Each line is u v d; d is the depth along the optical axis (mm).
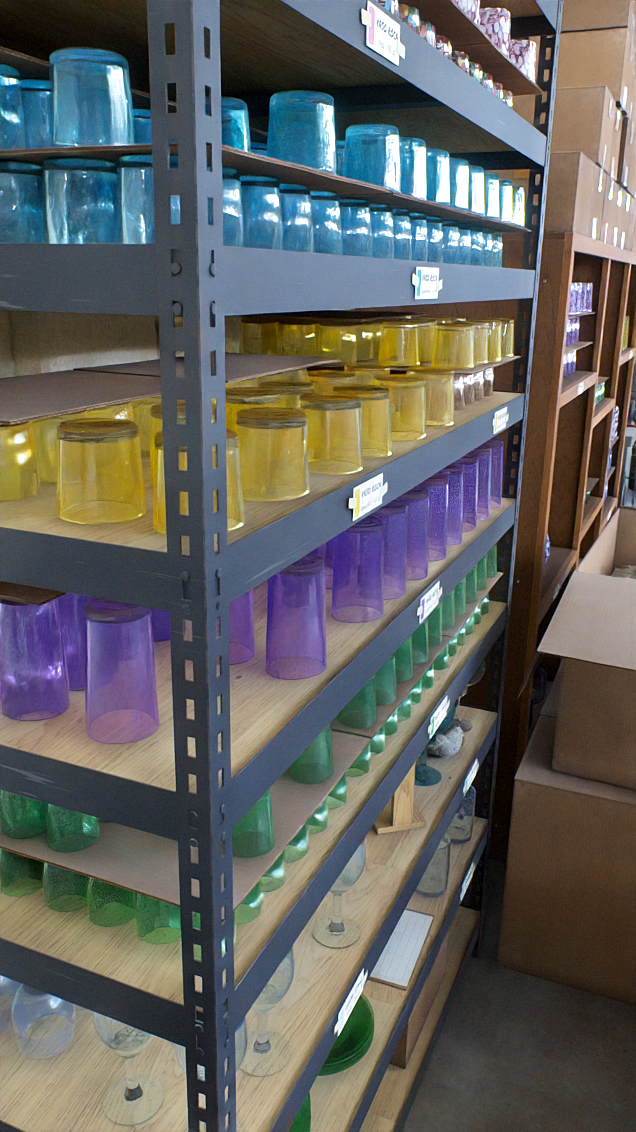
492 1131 1898
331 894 1541
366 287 1014
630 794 2124
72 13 926
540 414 2363
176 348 715
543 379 2335
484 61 1496
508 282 1652
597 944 2225
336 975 1362
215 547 807
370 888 1558
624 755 2124
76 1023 1267
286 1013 1290
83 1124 1116
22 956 1008
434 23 1284
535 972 2316
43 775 914
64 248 734
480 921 2349
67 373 1281
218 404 743
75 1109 1136
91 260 727
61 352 1362
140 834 1067
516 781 2187
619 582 1999
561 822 2170
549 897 2240
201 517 749
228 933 906
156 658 1153
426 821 1754
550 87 1786
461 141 1728
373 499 1127
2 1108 1136
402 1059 1893
